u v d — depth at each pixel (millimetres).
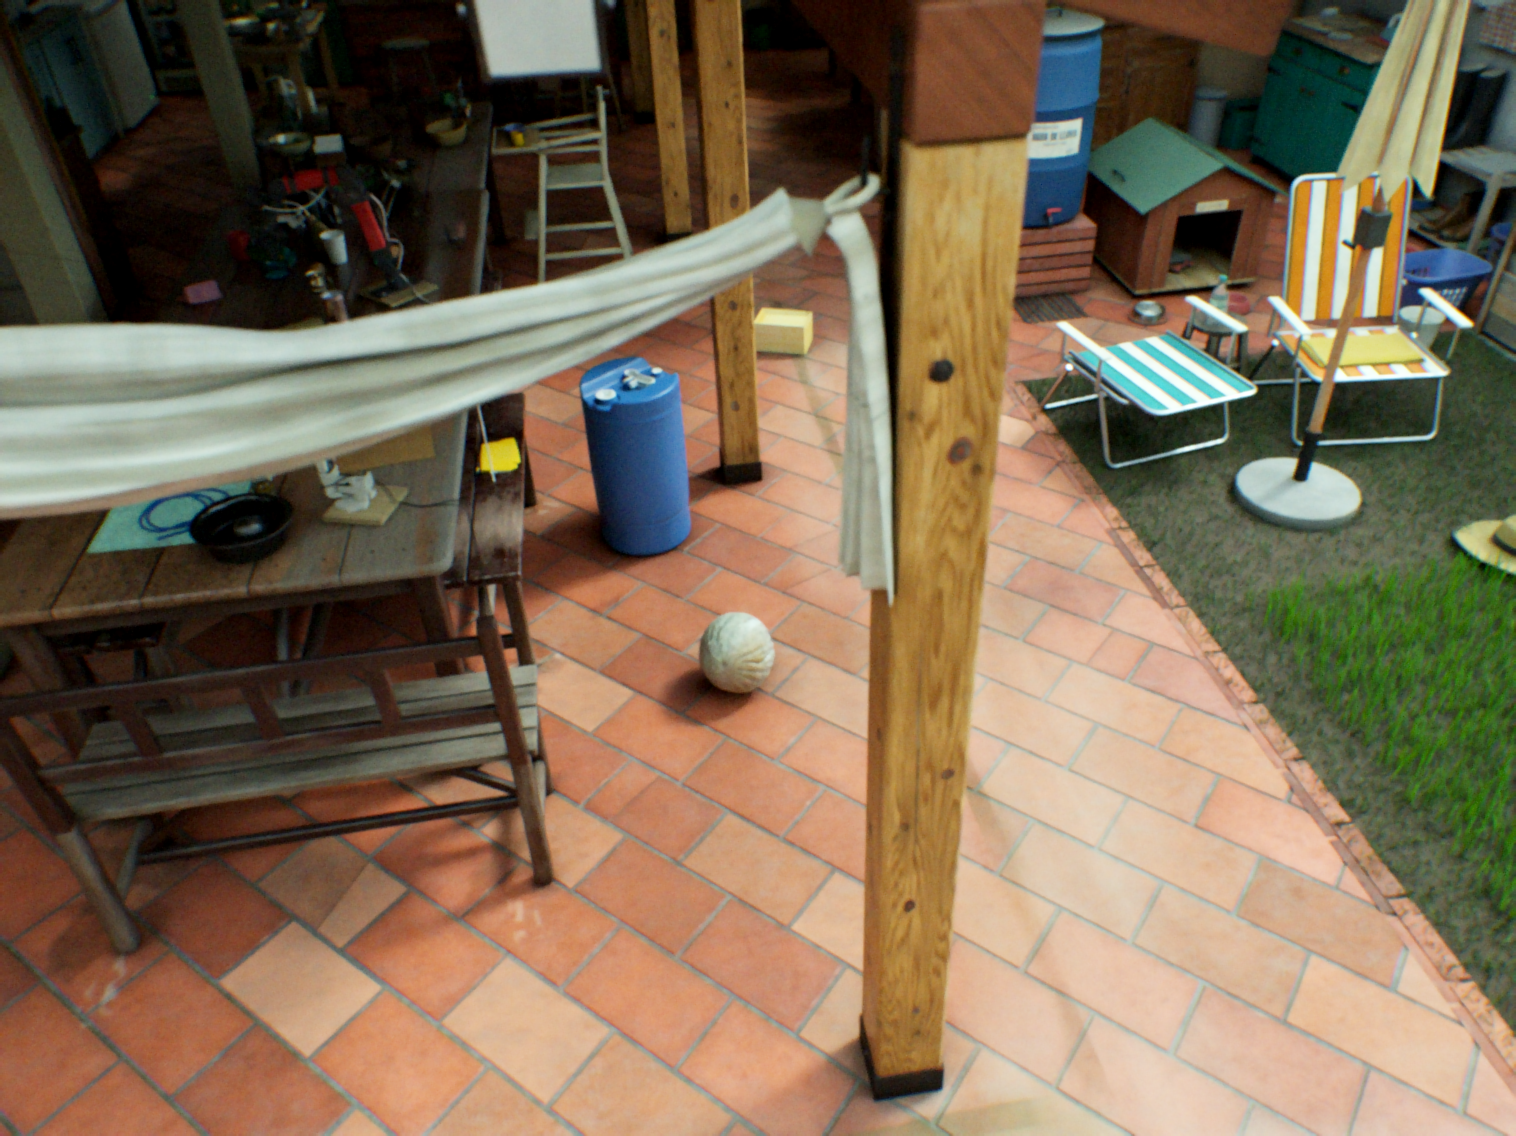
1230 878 3058
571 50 1281
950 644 1845
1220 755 3412
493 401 4386
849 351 1632
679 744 3507
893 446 1642
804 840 3192
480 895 3078
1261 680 3636
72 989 2900
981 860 3122
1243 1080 2619
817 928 2961
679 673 3769
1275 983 2810
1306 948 2888
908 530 1699
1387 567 4125
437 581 3057
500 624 4010
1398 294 4935
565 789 3373
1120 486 4604
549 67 1293
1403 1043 2683
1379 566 4131
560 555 4331
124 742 2951
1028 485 4630
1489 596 3911
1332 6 7491
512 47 1268
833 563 4239
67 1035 2799
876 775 2093
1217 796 3286
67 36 8098
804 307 6103
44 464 1560
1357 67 6560
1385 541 4251
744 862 3137
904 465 1631
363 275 4533
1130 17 1370
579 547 4370
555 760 3469
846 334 5821
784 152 8269
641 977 2863
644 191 7676
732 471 4667
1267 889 3029
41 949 2998
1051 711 3578
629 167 8091
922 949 2305
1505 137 6226
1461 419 4928
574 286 1482
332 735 2686
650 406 3946
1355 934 2916
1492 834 3123
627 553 4303
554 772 3429
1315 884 3039
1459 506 4417
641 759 3461
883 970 2325
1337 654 3760
